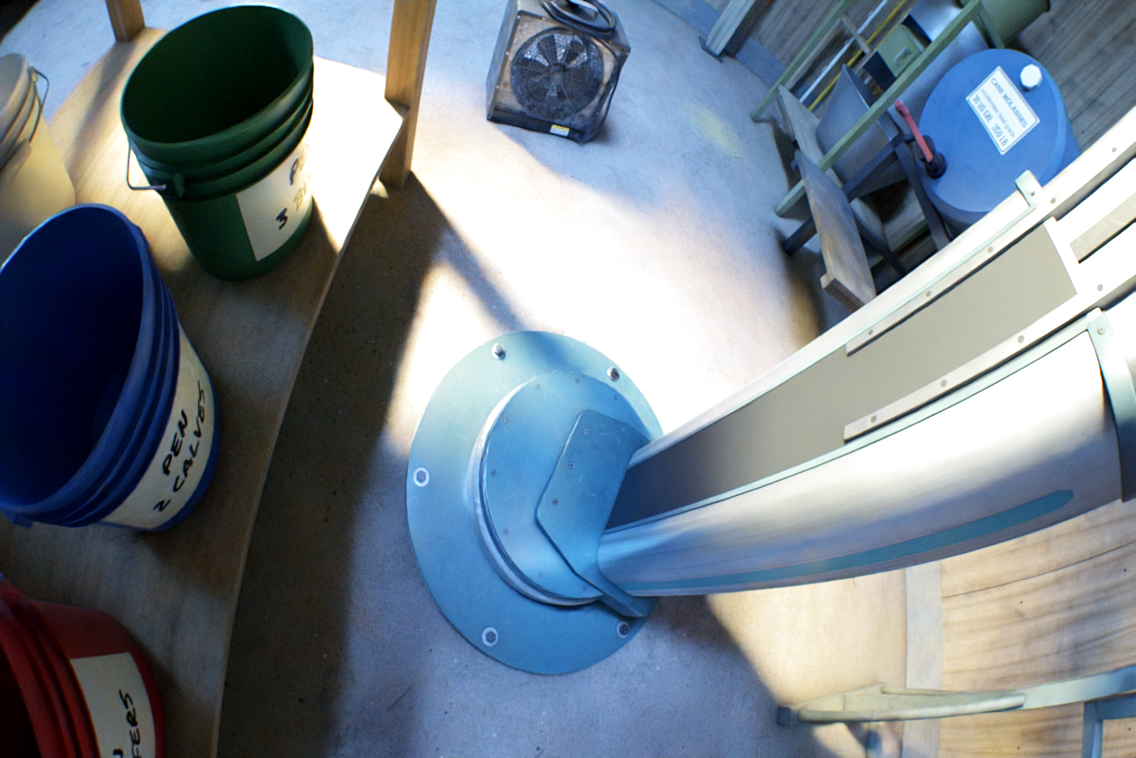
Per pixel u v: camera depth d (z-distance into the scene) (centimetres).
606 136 120.2
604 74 96.1
